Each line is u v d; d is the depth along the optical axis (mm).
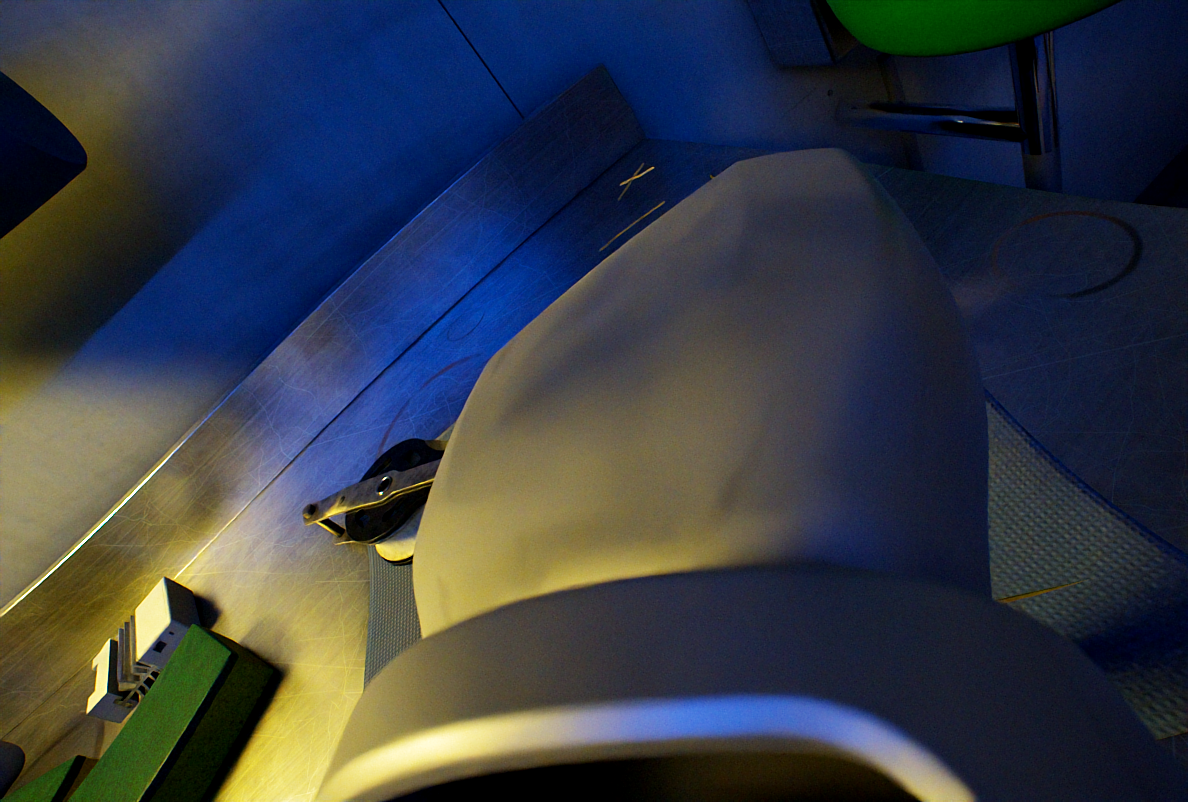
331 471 438
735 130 601
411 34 432
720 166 420
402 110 452
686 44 539
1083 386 182
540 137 489
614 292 83
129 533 445
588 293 92
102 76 353
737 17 551
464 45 453
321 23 400
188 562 478
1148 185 1116
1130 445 163
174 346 435
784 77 603
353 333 479
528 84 489
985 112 498
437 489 79
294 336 456
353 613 314
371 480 326
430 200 472
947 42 352
